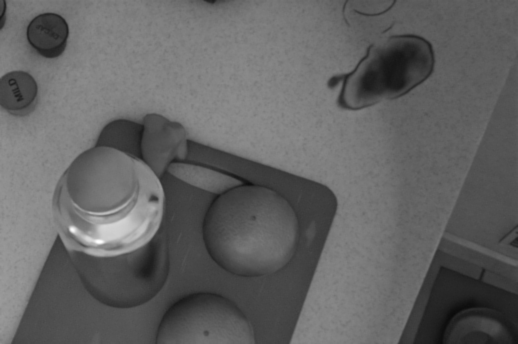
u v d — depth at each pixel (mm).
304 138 772
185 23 822
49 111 816
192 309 702
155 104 803
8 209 794
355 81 781
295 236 723
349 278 731
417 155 753
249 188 731
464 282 1580
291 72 792
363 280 729
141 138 783
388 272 728
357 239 739
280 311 721
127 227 580
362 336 716
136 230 581
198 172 778
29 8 852
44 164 802
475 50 773
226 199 729
